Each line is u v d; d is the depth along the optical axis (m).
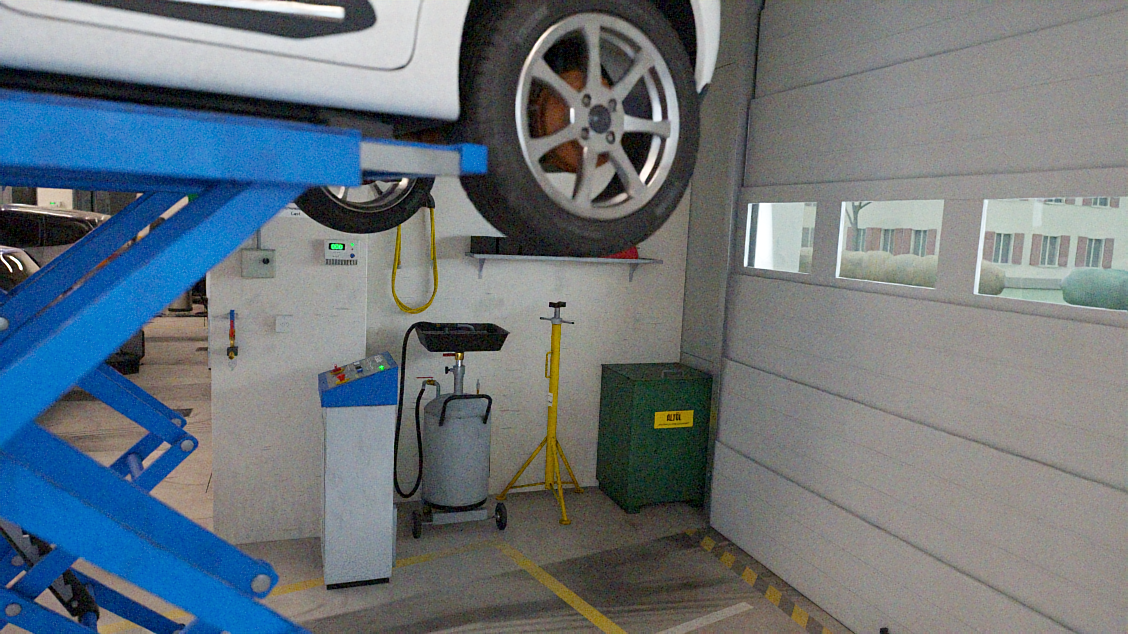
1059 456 2.412
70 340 1.063
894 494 3.044
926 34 3.016
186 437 2.474
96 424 5.741
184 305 11.746
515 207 1.521
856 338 3.287
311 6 1.256
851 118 3.389
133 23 1.133
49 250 7.665
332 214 2.789
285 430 3.812
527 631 3.123
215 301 3.621
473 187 1.565
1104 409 2.278
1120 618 2.205
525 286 4.587
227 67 1.222
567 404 4.787
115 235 2.268
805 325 3.614
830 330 3.446
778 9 3.938
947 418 2.828
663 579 3.648
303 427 3.841
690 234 4.904
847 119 3.413
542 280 4.621
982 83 2.743
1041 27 2.550
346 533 3.372
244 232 1.178
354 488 3.359
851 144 3.388
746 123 4.163
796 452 3.634
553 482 4.548
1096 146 2.350
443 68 1.399
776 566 3.742
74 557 2.331
